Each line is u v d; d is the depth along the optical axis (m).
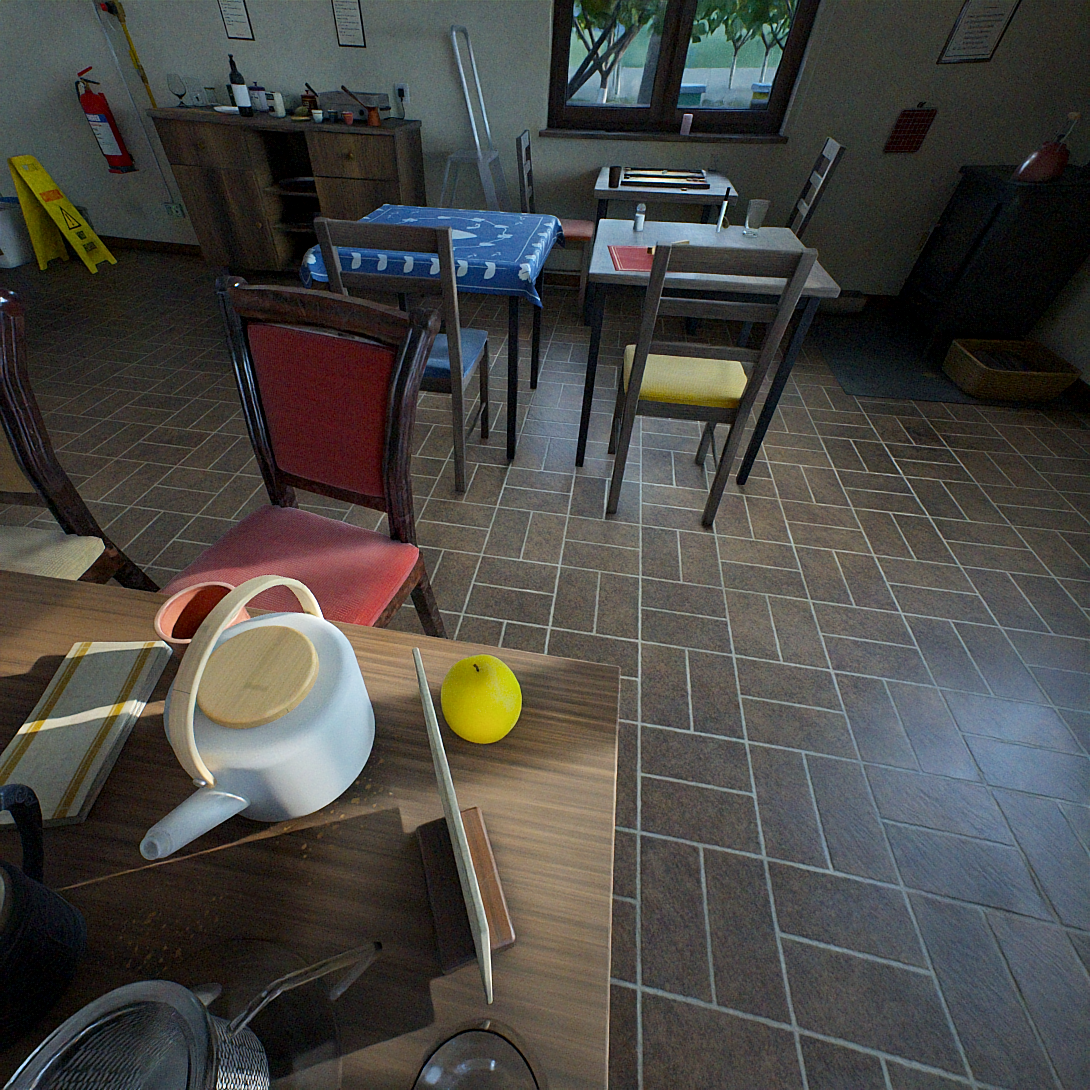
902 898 1.093
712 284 1.609
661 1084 0.894
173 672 0.564
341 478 1.097
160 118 3.190
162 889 0.422
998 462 2.260
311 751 0.391
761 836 1.167
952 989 0.997
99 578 1.162
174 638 0.518
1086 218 2.513
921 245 3.028
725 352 1.523
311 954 0.393
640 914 1.058
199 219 3.531
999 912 1.086
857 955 1.024
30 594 0.640
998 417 2.538
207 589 0.537
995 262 2.662
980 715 1.396
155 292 3.586
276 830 0.453
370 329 0.929
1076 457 2.292
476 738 0.483
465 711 0.468
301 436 1.077
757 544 1.859
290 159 3.616
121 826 0.454
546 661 0.583
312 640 0.443
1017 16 2.725
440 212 2.198
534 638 1.545
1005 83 2.871
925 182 3.162
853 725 1.364
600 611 1.624
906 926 1.060
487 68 3.141
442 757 0.268
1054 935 1.065
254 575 1.057
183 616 0.534
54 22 3.412
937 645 1.556
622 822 1.181
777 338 1.461
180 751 0.347
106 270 3.876
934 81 2.898
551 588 1.689
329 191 3.273
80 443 2.242
